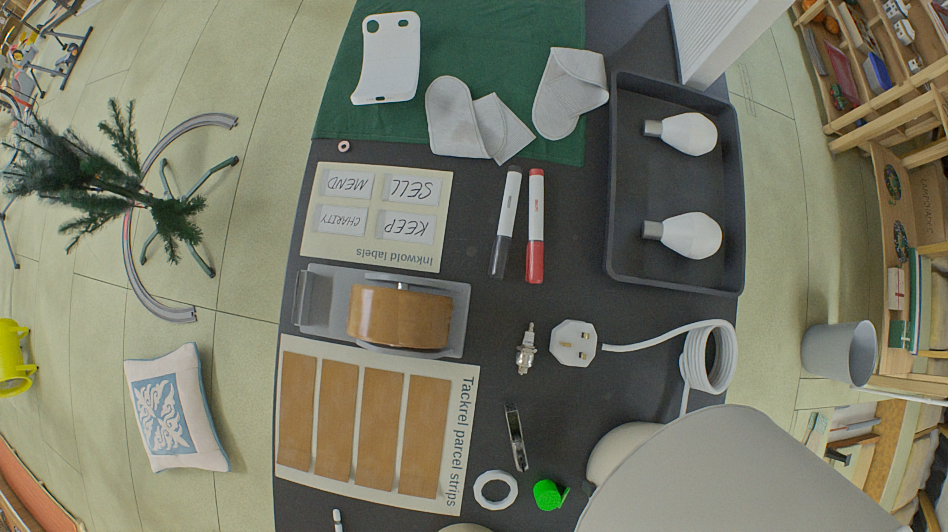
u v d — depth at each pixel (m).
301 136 1.214
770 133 1.206
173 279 1.180
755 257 1.167
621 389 0.416
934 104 0.497
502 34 0.451
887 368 0.883
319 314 0.409
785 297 1.154
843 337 0.901
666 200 0.428
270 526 1.106
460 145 0.420
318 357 0.419
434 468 0.407
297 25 1.257
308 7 1.265
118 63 1.284
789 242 1.170
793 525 0.112
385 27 0.421
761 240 1.172
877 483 1.146
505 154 0.434
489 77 0.445
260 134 1.218
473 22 0.453
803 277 1.159
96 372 1.152
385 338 0.302
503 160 0.434
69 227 0.836
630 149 0.433
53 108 1.289
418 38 0.431
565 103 0.437
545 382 0.417
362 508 0.407
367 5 0.456
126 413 1.139
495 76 0.445
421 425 0.412
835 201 1.183
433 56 0.449
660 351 0.418
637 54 0.449
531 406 0.415
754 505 0.140
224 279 1.178
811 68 1.239
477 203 0.433
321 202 0.434
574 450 0.411
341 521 0.405
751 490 0.150
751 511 0.138
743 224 0.389
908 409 1.086
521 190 0.434
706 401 0.412
